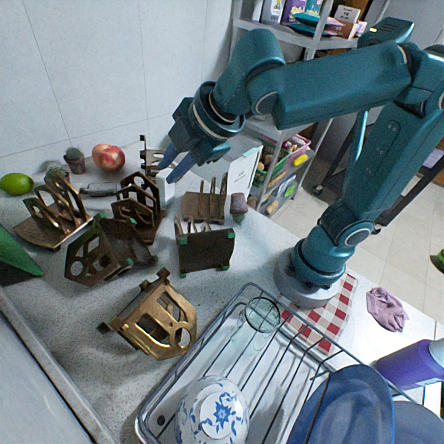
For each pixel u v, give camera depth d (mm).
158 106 911
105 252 444
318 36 819
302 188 2401
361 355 474
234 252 605
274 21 983
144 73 794
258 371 419
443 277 1841
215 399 319
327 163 2887
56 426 226
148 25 721
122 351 410
